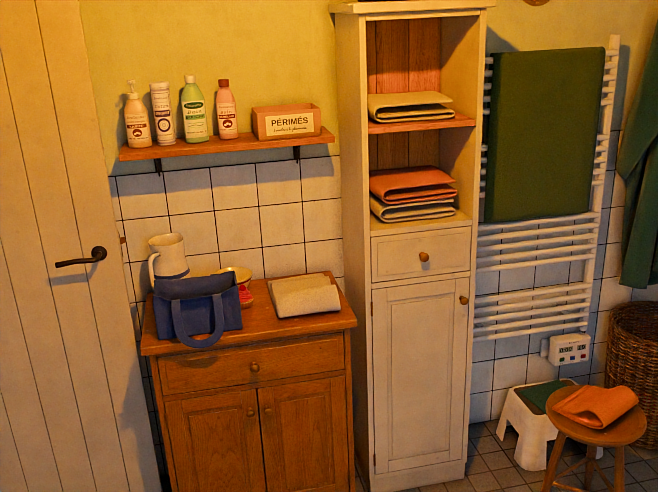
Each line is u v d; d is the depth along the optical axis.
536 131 2.212
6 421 2.088
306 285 2.186
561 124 2.220
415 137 2.236
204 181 2.152
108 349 2.071
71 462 2.190
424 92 2.095
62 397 2.098
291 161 2.187
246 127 2.125
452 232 2.054
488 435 2.671
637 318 2.678
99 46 1.949
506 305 2.453
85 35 1.931
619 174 2.387
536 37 2.214
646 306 2.716
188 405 2.002
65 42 1.733
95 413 2.143
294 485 2.196
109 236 1.944
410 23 2.095
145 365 2.345
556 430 2.436
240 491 2.160
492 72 2.114
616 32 2.266
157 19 1.956
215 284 2.005
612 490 2.107
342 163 2.183
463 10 1.813
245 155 2.157
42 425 2.119
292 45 2.062
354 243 2.141
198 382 1.978
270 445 2.116
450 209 2.080
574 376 2.771
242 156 2.156
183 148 1.936
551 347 2.592
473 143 1.978
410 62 2.141
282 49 2.060
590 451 2.246
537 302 2.473
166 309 1.898
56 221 1.896
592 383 2.806
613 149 2.419
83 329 2.031
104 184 1.887
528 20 2.188
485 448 2.596
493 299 2.427
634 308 2.659
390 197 2.015
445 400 2.285
